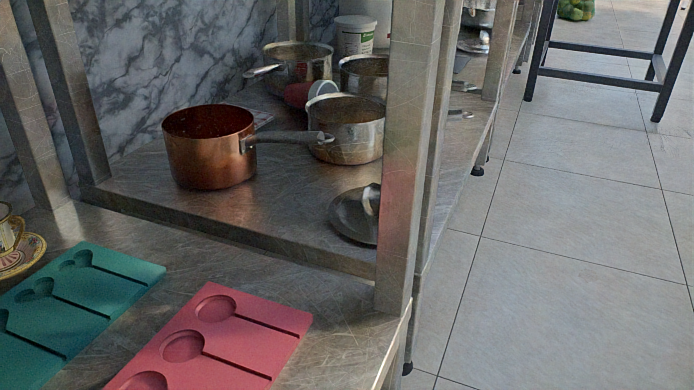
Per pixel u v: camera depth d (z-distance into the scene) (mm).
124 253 714
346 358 562
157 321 603
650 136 1650
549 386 797
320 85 1109
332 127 919
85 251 703
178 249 725
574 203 1277
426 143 519
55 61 763
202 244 736
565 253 1096
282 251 768
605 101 1927
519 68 2273
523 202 1276
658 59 1960
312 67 1228
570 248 1112
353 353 568
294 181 902
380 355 566
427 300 960
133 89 1029
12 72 692
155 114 1104
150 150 996
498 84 1246
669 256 1095
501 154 1510
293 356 562
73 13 863
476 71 1491
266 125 1114
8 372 521
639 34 2909
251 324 587
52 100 862
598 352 858
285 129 1098
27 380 513
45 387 520
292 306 630
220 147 829
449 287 993
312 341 582
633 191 1336
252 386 513
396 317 618
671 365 837
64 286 635
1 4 659
